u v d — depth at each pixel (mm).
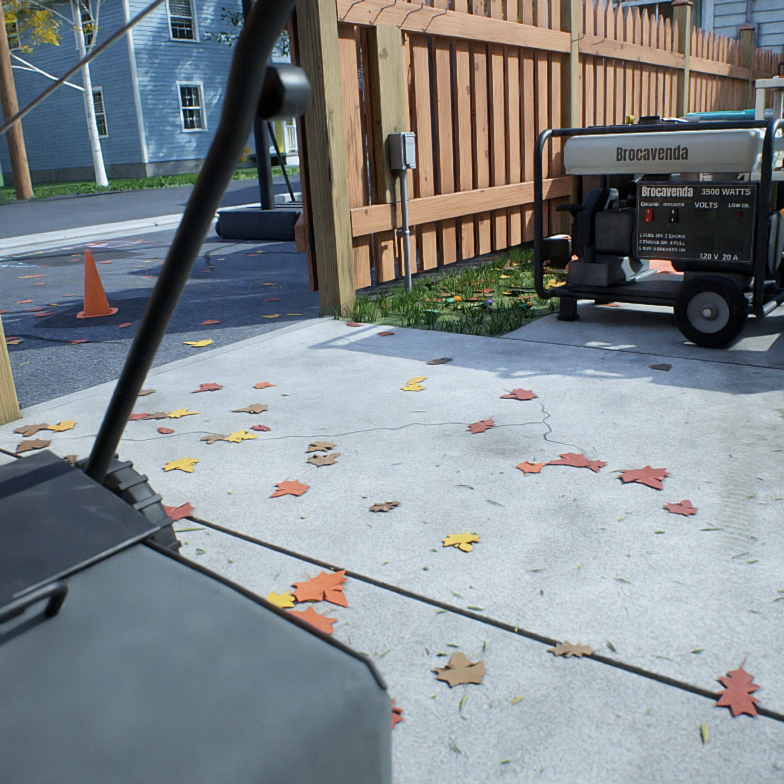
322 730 455
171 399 1784
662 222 1996
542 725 729
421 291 2912
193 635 529
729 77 5971
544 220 3730
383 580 993
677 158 1977
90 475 764
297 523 1158
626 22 4238
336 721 463
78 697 470
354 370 1928
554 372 1817
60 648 515
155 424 1623
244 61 475
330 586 981
